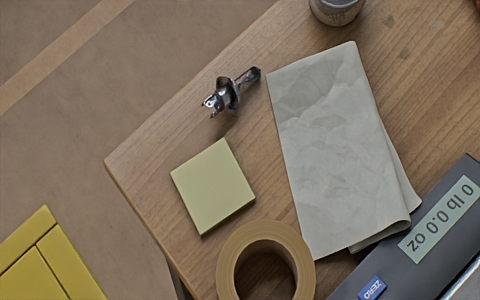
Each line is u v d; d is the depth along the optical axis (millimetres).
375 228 889
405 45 999
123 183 946
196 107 977
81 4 2074
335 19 980
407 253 876
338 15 970
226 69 993
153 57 2018
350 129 939
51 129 1959
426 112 968
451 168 920
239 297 899
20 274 923
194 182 935
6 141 1951
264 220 877
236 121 969
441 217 889
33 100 1986
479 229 872
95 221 1879
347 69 956
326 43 1002
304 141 949
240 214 931
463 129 960
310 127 951
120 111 1971
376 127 932
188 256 915
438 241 875
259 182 943
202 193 930
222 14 2055
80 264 925
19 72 2012
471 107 969
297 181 939
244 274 907
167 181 946
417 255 872
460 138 956
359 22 1011
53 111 1975
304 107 959
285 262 908
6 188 1911
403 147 954
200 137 964
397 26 1008
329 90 956
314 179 934
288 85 973
